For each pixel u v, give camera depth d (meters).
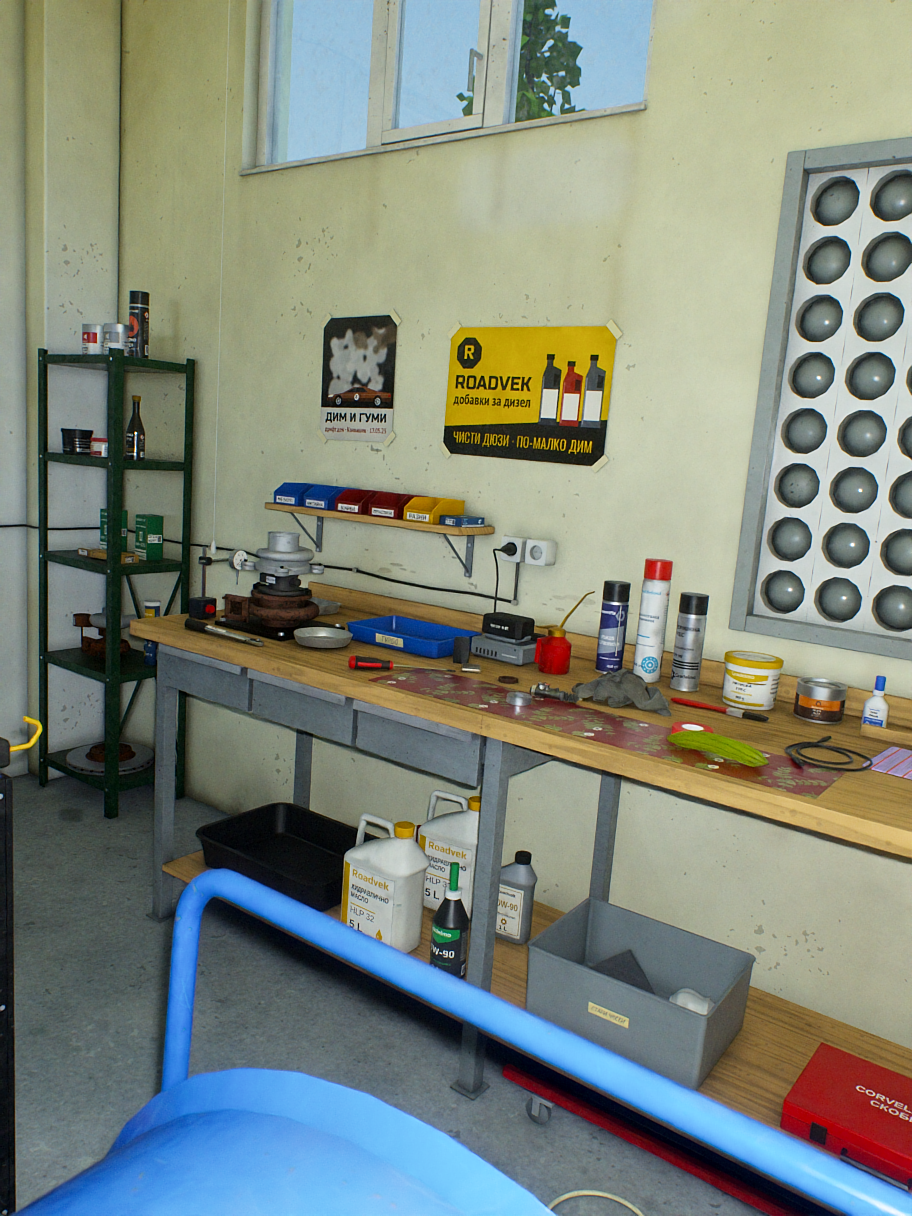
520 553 2.561
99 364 3.199
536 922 2.495
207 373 3.329
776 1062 1.976
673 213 2.268
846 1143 1.706
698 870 2.390
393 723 2.082
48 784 3.646
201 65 3.199
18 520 3.549
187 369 3.321
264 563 2.515
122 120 3.478
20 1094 1.964
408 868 2.233
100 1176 0.634
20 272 3.406
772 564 2.236
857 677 2.116
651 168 2.290
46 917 2.670
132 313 3.219
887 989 2.141
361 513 2.749
